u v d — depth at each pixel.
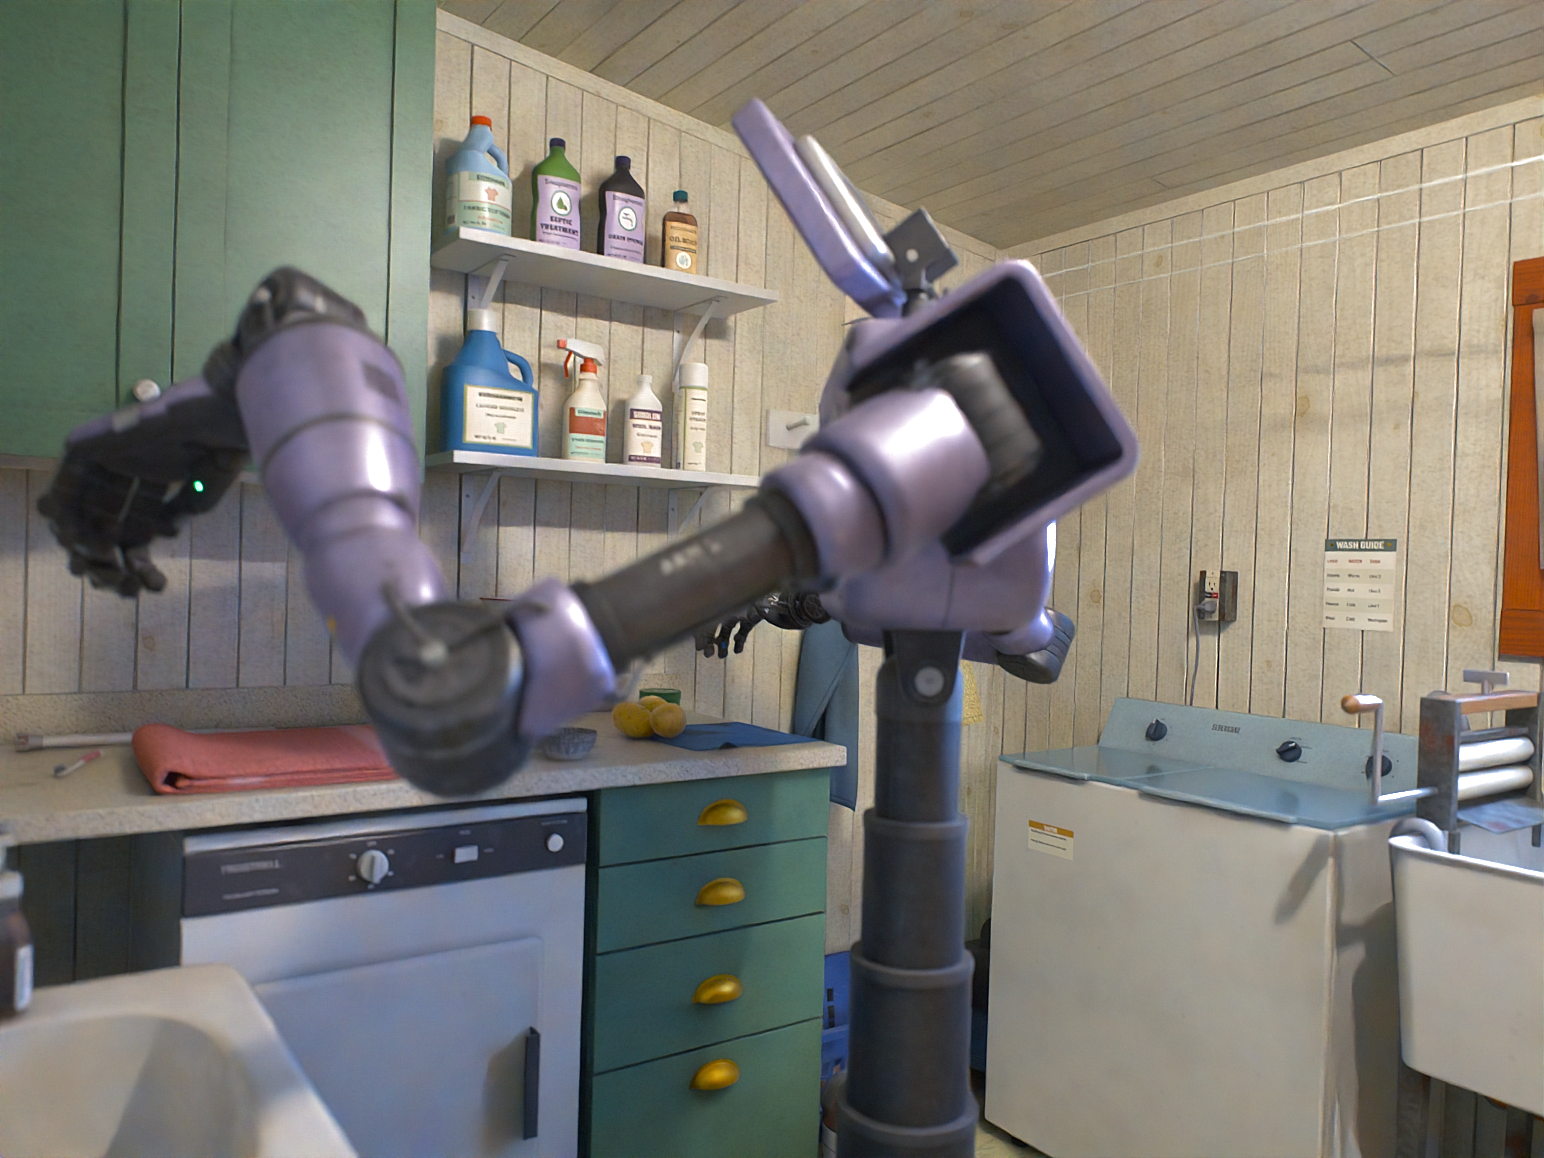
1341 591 2.390
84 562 1.105
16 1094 1.005
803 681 2.774
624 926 1.890
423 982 1.667
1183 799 2.091
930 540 0.964
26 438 1.643
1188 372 2.705
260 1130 0.843
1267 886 1.965
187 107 1.750
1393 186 2.318
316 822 1.619
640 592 0.859
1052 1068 2.347
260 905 1.561
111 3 1.695
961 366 0.960
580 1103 1.896
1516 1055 1.586
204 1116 0.994
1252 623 2.562
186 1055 1.030
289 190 1.846
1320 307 2.440
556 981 1.826
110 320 1.706
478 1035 1.719
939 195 2.879
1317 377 2.443
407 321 1.954
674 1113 1.957
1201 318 2.678
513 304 2.380
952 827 1.326
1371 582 2.339
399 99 1.935
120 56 1.704
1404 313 2.296
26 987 1.027
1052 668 1.957
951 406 0.947
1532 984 1.566
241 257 1.807
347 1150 0.813
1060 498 0.978
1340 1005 1.903
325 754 1.658
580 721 2.345
